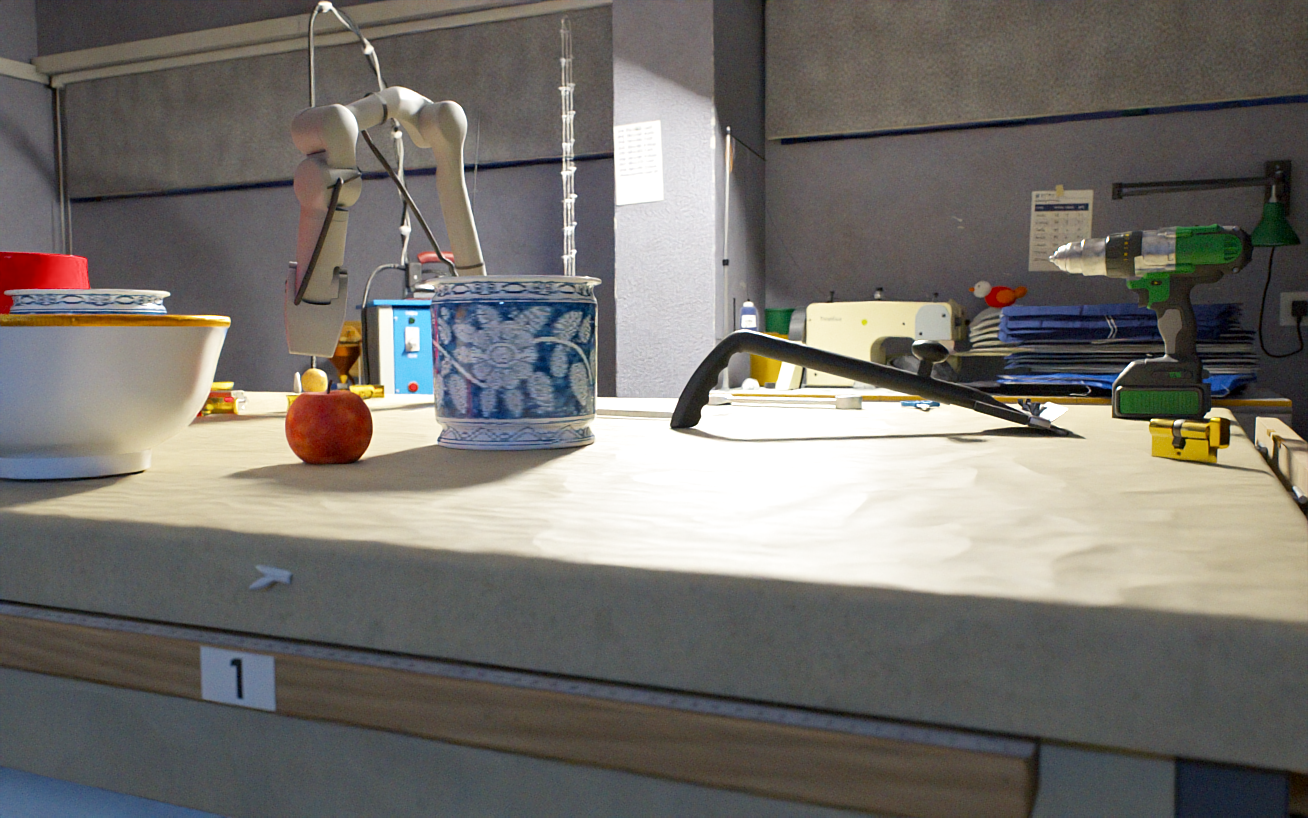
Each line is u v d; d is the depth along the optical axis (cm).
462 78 377.6
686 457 98.4
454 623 56.0
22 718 74.5
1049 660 44.3
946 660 46.0
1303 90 277.3
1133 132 298.4
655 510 68.4
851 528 61.4
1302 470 98.9
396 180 173.8
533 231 375.7
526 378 104.1
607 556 54.2
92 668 63.5
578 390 107.2
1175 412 133.7
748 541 57.8
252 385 430.8
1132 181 299.2
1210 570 49.6
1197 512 65.6
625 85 312.6
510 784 58.8
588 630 52.8
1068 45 298.6
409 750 61.4
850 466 90.8
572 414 106.8
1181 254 132.4
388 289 401.6
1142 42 291.5
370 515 67.0
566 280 105.0
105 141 447.2
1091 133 302.7
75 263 143.9
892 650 46.9
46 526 68.0
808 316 308.9
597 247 366.2
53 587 68.0
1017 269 312.7
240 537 61.9
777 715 47.8
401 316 315.3
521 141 368.8
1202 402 132.1
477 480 83.1
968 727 46.3
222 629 63.0
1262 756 41.4
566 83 360.9
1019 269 312.4
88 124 451.5
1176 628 42.4
